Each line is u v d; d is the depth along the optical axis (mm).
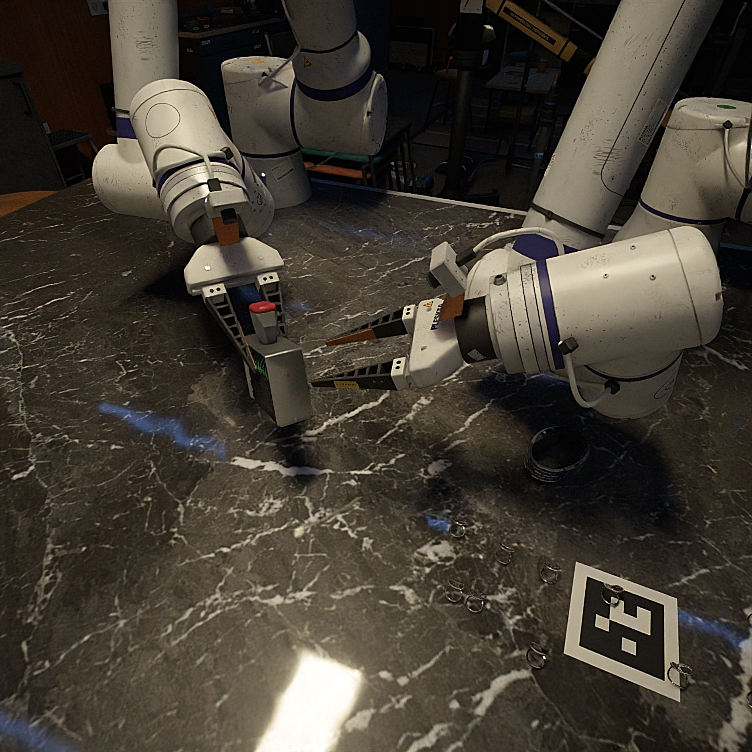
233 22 3603
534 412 689
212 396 701
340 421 669
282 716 415
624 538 545
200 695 425
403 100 5659
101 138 3430
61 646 453
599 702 427
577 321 400
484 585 503
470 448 638
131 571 507
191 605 482
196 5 3876
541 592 498
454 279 423
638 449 642
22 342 785
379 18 6178
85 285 915
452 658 451
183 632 464
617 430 666
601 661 451
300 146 1121
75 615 473
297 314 857
